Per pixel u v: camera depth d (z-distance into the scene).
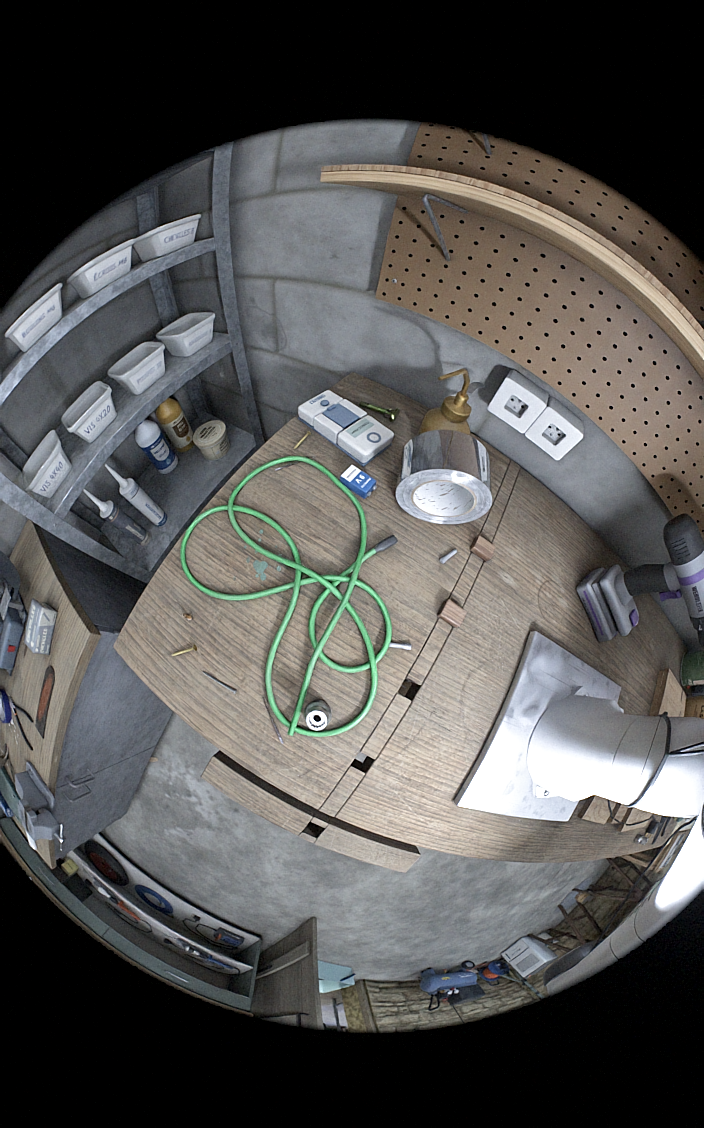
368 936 0.656
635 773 0.139
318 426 0.388
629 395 0.197
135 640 0.281
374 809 0.272
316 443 0.398
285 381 0.581
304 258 0.254
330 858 0.867
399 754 0.298
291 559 0.345
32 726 0.218
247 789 0.257
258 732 0.282
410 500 0.345
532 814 0.274
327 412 0.383
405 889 0.832
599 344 0.173
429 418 0.365
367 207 0.139
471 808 0.272
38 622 0.260
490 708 0.329
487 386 0.366
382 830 0.264
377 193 0.110
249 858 0.796
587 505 0.429
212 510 0.339
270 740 0.281
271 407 0.711
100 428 0.319
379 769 0.290
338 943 0.604
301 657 0.315
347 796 0.274
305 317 0.385
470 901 0.806
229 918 0.569
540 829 0.278
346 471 0.370
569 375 0.238
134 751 0.642
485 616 0.362
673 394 0.143
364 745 0.296
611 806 0.281
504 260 0.147
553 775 0.252
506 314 0.216
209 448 0.715
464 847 0.263
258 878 0.754
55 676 0.282
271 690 0.293
